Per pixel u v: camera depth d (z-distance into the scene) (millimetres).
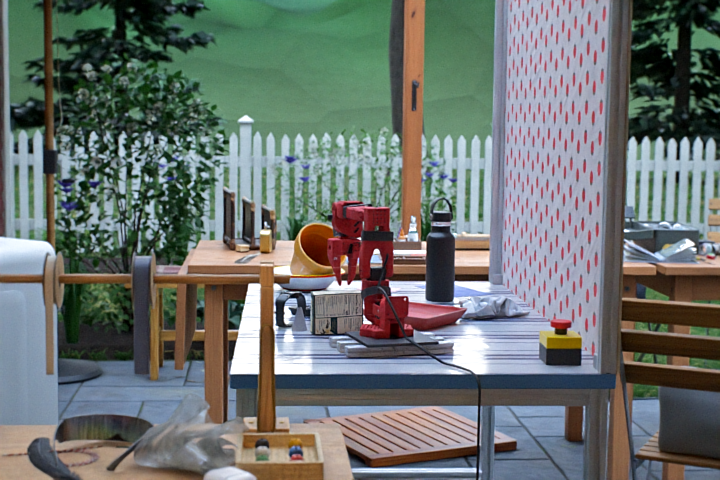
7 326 3047
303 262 3215
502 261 3443
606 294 2241
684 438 2816
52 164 5624
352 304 2622
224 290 3941
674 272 3981
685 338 2626
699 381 2678
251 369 2257
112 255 6359
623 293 4028
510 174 3329
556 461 4413
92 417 1550
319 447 1459
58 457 1477
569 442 4671
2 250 3046
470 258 4134
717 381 2658
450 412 4969
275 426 1562
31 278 1567
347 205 2618
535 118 3001
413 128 6136
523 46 3159
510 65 3340
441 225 3086
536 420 5002
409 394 2252
